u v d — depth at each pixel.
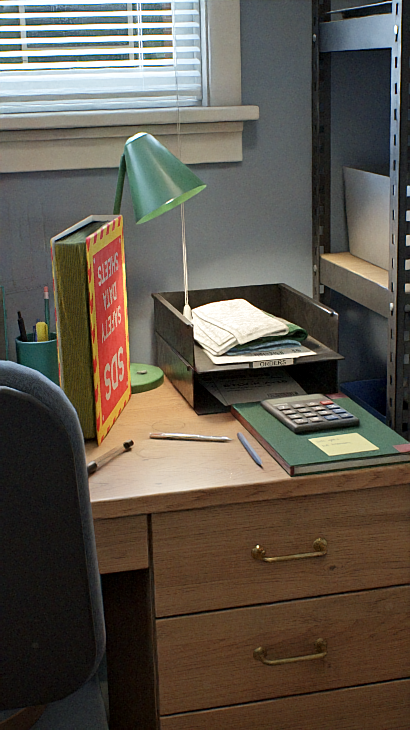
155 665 1.556
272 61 2.024
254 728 1.596
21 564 1.171
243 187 2.071
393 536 1.568
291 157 2.077
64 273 1.587
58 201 2.000
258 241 2.104
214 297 2.076
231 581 1.528
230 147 2.032
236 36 1.982
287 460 1.513
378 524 1.558
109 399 1.709
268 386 1.910
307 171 2.091
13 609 1.188
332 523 1.541
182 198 1.912
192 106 2.056
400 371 1.762
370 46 1.752
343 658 1.600
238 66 1.996
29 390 1.120
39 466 1.136
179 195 1.787
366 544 1.562
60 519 1.163
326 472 1.510
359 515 1.547
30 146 1.951
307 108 2.061
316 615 1.572
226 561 1.518
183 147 2.013
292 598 1.557
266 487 1.488
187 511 1.486
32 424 1.118
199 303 2.072
